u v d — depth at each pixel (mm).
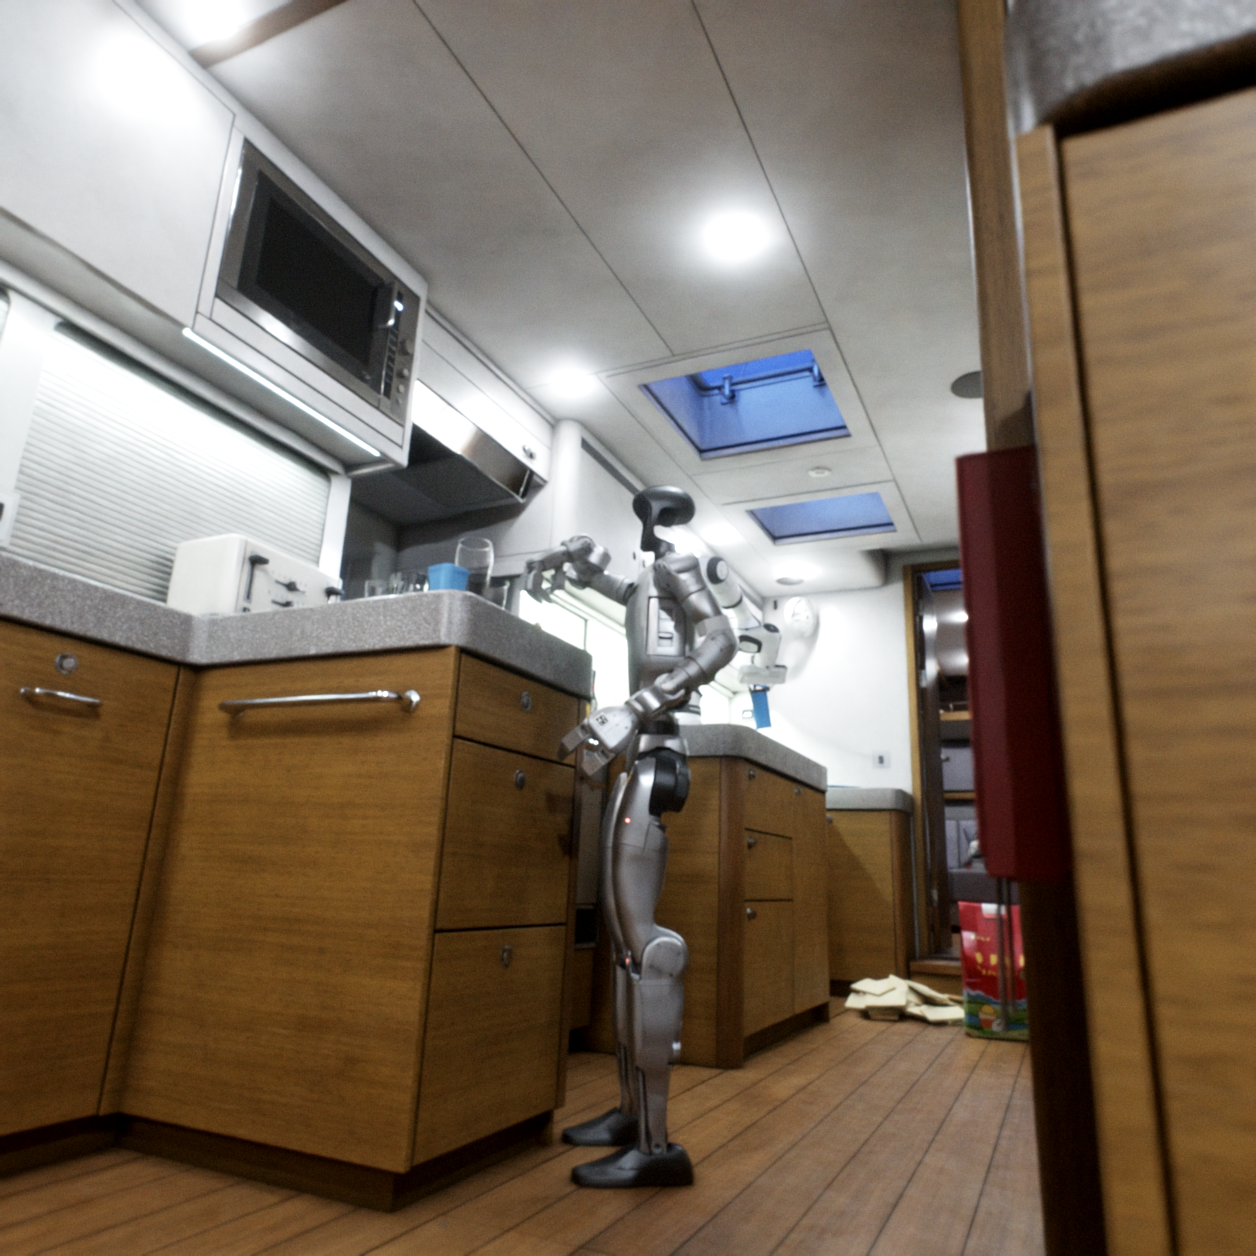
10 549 1629
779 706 4944
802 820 3246
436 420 2633
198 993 1539
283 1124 1397
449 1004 1414
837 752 4743
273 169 2010
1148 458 375
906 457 3398
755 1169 1608
